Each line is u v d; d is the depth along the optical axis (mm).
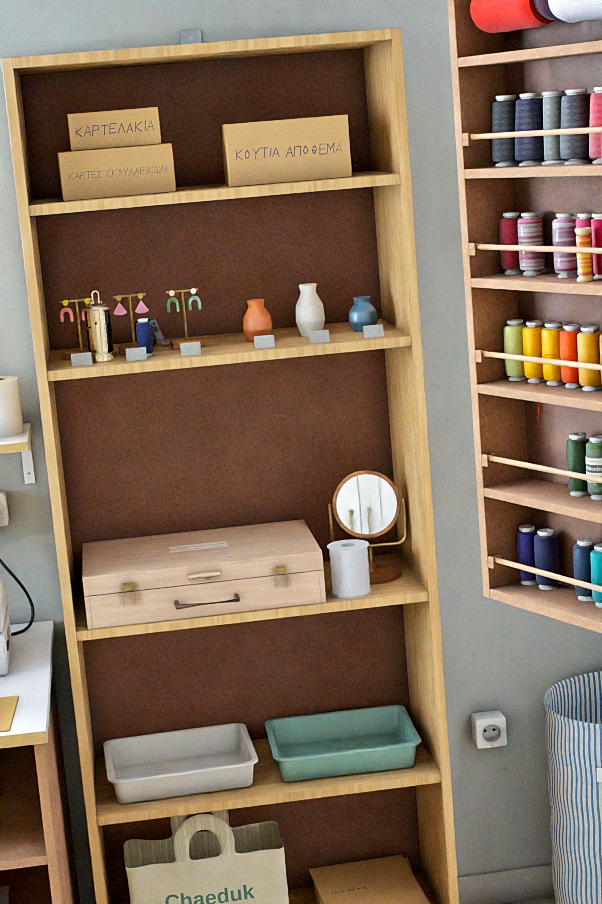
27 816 2980
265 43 2879
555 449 1892
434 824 3306
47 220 3185
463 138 1828
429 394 3360
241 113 3194
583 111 1716
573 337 1791
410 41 3226
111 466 3288
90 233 3199
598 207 1764
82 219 3193
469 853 3557
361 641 3421
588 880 3283
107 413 3268
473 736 3495
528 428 1927
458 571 3437
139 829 3435
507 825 3556
